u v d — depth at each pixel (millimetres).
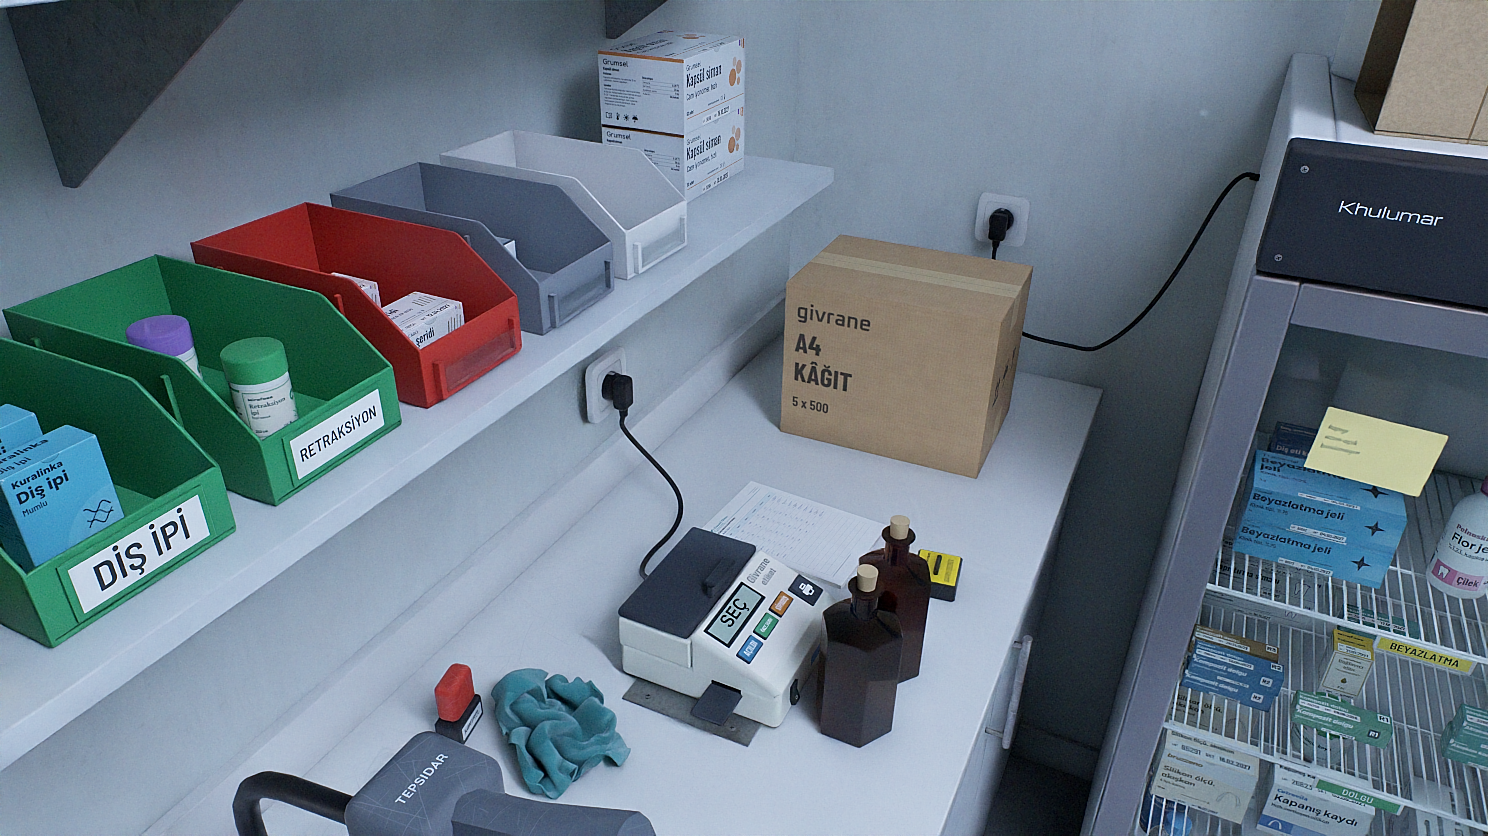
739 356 1739
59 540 525
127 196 714
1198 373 1664
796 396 1539
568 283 811
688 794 981
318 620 986
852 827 952
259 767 933
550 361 761
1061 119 1580
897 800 980
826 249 1575
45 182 662
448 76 974
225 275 677
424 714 1064
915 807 973
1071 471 1499
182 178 749
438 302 753
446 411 690
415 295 763
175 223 752
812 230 1852
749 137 1616
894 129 1702
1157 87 1502
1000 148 1641
